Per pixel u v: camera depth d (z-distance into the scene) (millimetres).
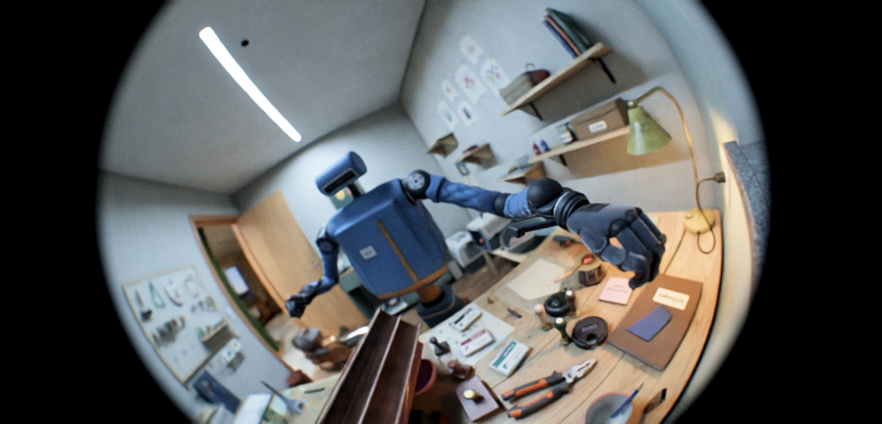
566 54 602
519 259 1251
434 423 187
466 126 1650
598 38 422
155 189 504
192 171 901
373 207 705
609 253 138
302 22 657
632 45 317
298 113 1506
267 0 362
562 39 466
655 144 193
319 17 695
